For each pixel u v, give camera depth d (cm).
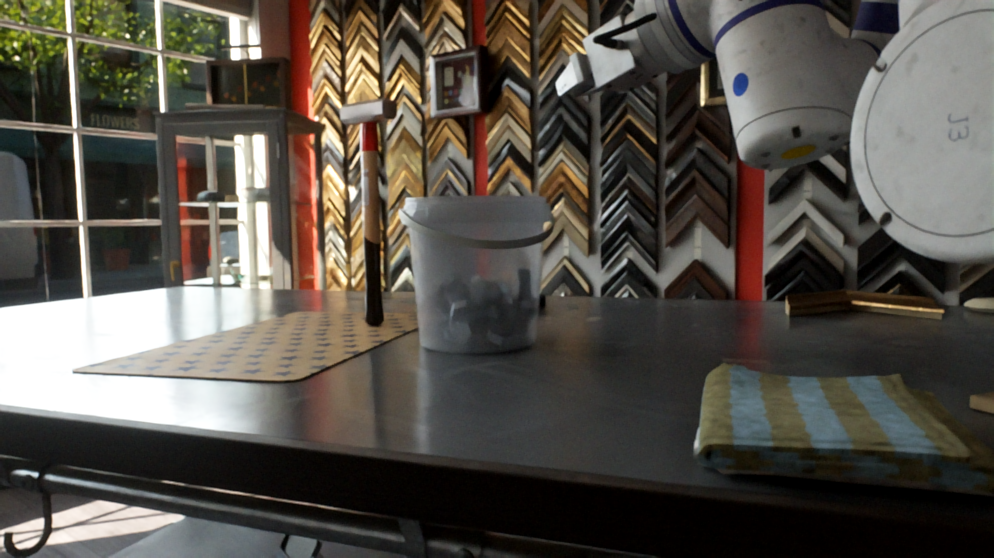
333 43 334.5
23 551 67.1
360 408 59.9
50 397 65.0
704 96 219.5
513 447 48.9
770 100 58.5
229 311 129.9
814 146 60.5
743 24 60.7
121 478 65.2
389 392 65.5
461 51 275.1
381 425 54.7
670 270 238.3
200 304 142.3
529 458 46.6
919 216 41.0
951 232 39.2
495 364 77.8
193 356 83.9
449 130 292.6
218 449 52.0
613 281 250.0
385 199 323.6
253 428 54.3
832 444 39.5
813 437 40.5
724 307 125.7
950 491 39.5
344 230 339.3
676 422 54.4
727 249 225.4
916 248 41.4
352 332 101.1
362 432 52.9
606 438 50.7
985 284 181.2
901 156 41.9
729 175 223.1
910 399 47.9
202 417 57.6
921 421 42.6
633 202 242.3
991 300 113.7
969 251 38.3
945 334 93.2
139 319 120.1
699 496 39.8
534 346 88.8
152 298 155.8
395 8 306.8
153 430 54.2
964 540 35.2
